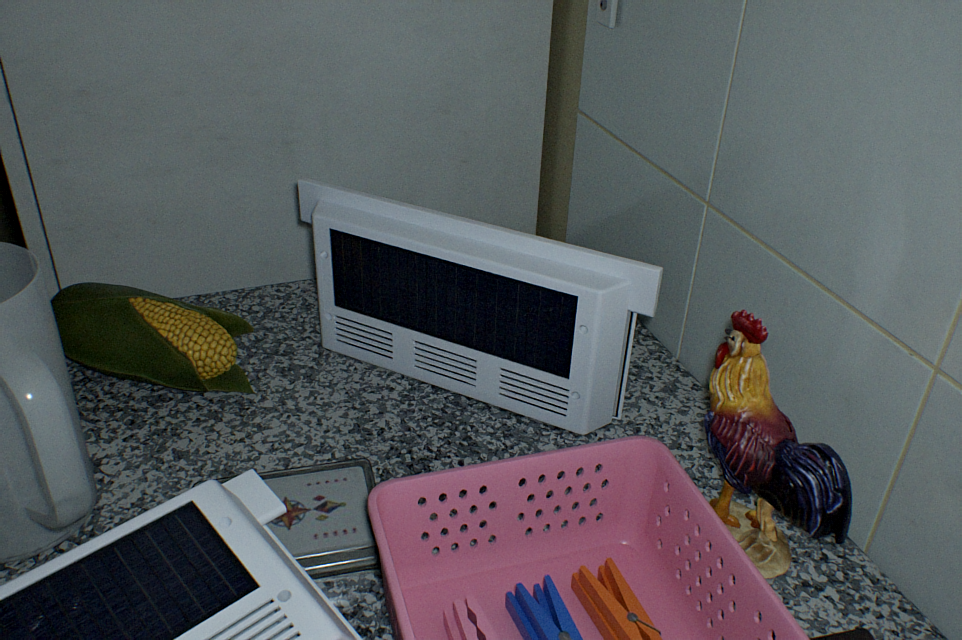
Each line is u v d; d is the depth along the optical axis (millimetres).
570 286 501
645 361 627
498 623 423
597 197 720
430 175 759
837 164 455
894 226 425
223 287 746
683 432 559
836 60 444
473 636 392
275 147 698
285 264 755
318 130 703
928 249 408
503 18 708
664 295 643
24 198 653
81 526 472
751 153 520
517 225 817
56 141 638
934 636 429
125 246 697
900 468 448
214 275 737
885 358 444
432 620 423
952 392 407
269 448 532
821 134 462
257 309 669
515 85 742
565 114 756
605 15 645
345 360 615
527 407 560
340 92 693
